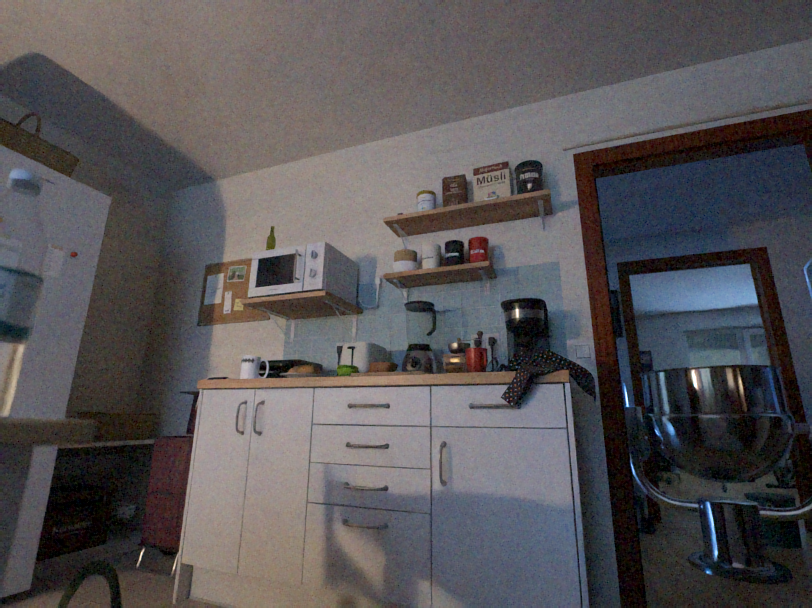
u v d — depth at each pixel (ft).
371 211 8.317
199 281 9.574
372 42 6.405
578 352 6.247
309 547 5.058
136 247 9.691
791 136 6.047
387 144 8.600
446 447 4.773
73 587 2.404
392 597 4.571
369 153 8.711
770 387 6.802
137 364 9.468
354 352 6.452
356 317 7.807
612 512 5.584
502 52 6.557
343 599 4.963
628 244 12.011
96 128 8.368
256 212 9.468
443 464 4.737
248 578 5.473
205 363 8.885
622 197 9.884
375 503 4.904
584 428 5.994
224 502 5.651
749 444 6.568
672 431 7.231
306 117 8.047
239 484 5.637
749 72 6.392
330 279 6.995
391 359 7.355
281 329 7.919
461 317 7.085
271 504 5.389
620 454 5.721
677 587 6.228
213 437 5.991
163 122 8.196
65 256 6.341
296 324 8.282
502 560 4.278
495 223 7.294
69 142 8.492
